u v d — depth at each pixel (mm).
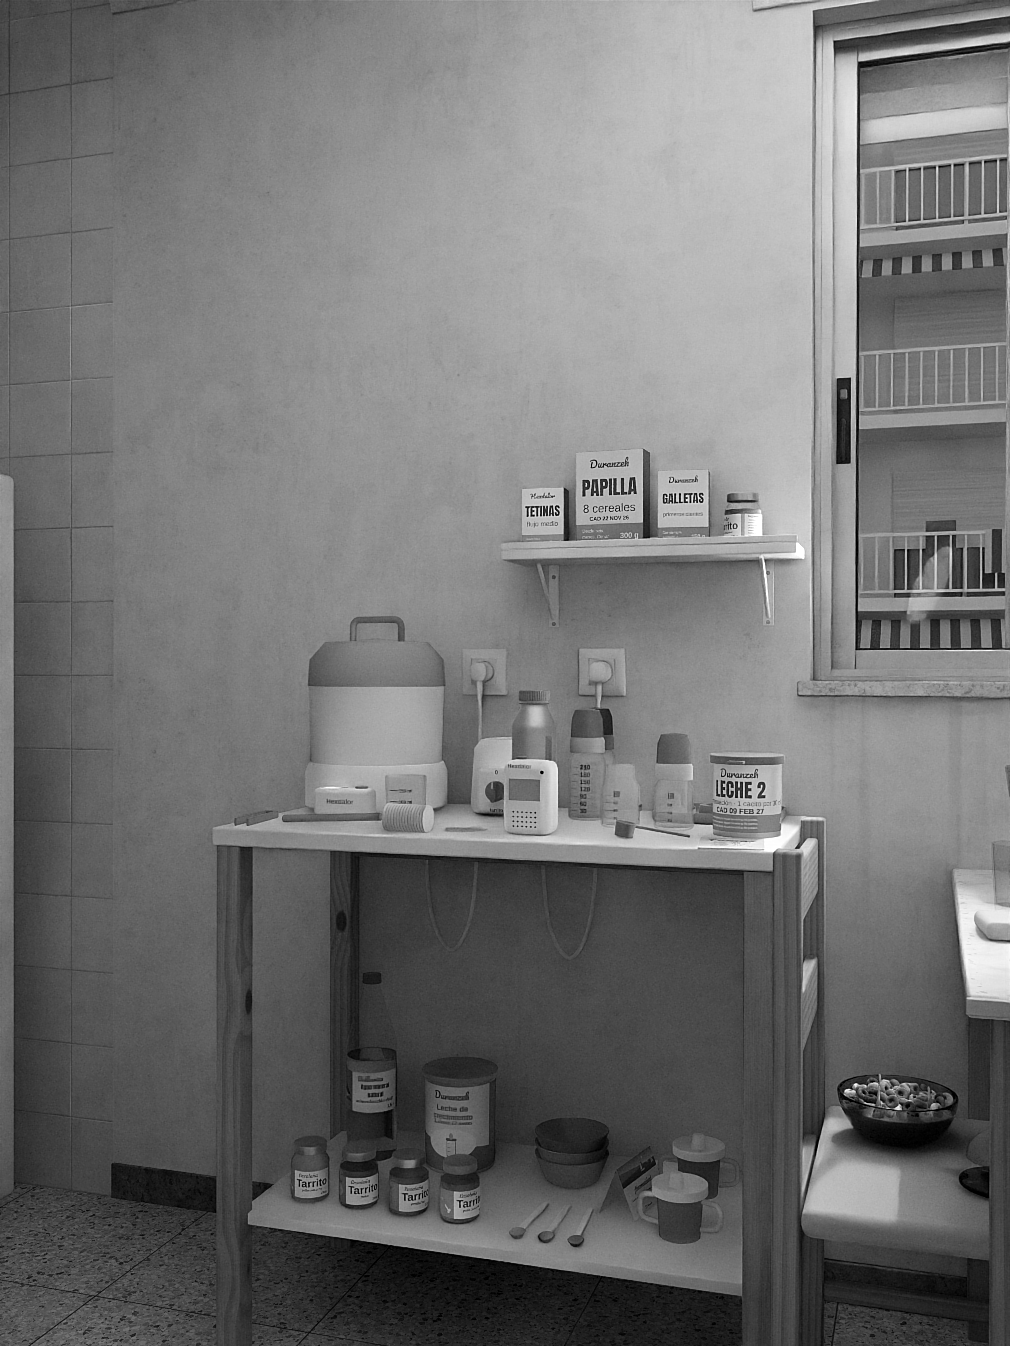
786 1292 1487
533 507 2304
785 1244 1487
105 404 2666
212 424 2591
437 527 2448
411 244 2461
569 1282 2299
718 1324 2153
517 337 2399
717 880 2293
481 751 2219
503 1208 2078
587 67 2356
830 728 2234
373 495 2487
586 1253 1919
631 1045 2342
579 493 2288
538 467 2388
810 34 2237
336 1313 2187
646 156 2324
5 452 2740
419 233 2456
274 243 2548
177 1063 2623
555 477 2379
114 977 2667
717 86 2286
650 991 2331
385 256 2477
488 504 2418
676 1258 1903
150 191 2631
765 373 2263
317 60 2518
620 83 2338
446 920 2447
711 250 2290
